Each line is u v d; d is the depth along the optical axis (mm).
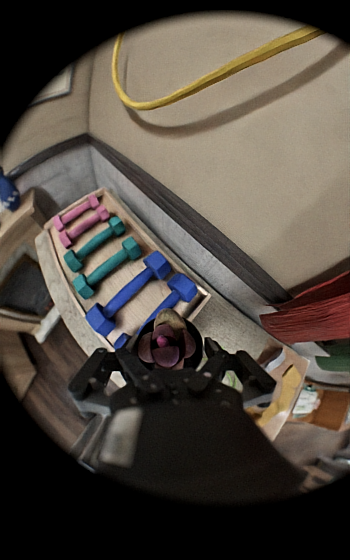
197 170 201
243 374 87
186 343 123
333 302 117
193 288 306
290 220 177
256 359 346
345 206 117
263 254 248
